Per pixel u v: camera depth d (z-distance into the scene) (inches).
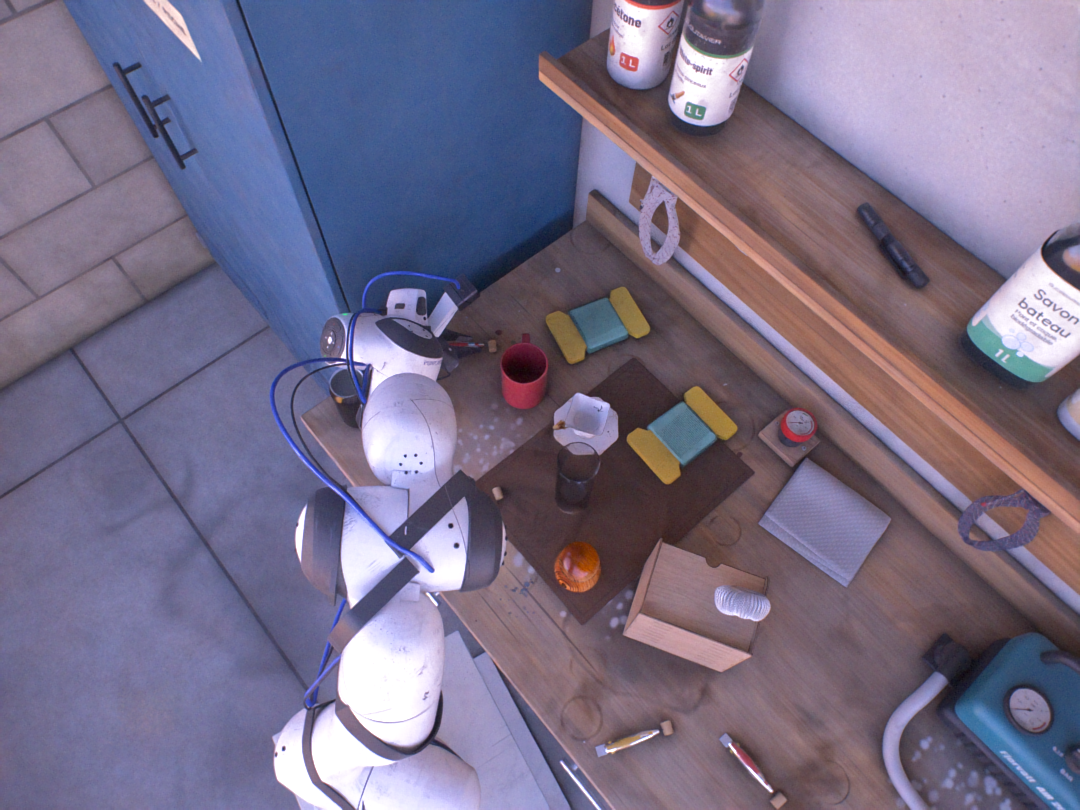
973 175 34.60
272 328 92.43
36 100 71.71
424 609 30.96
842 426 51.91
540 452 53.28
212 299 98.38
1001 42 30.33
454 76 43.77
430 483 32.73
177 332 96.16
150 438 89.87
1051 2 28.17
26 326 88.31
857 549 50.42
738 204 38.01
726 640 42.06
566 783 74.90
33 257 82.79
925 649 48.05
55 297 88.18
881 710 46.45
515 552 50.26
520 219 59.52
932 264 36.64
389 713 30.93
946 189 36.08
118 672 78.58
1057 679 42.68
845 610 49.01
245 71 34.93
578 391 55.49
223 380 93.35
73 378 93.10
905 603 49.28
